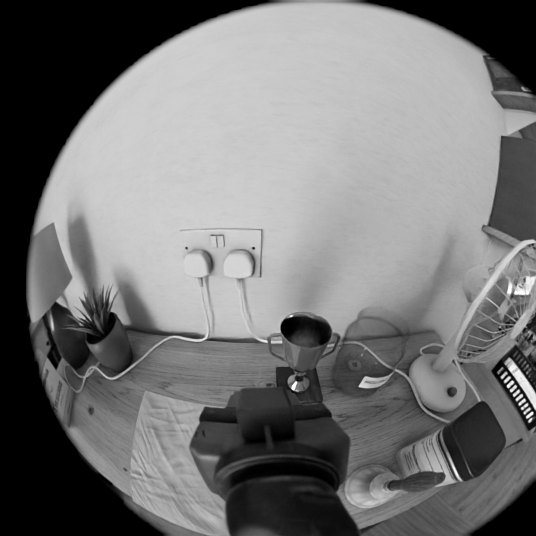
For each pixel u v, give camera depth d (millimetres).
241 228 262
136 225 203
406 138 215
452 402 251
